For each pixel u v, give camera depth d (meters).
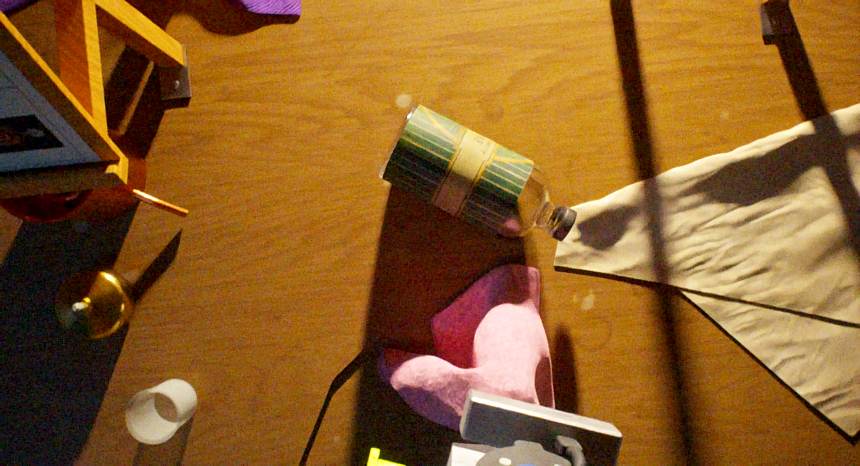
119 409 0.720
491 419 0.439
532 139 0.726
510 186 0.650
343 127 0.726
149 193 0.725
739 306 0.721
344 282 0.723
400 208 0.724
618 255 0.721
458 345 0.719
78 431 0.719
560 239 0.679
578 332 0.722
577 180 0.725
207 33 0.728
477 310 0.716
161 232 0.724
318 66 0.727
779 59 0.728
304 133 0.726
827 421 0.720
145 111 0.726
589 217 0.715
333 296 0.722
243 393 0.720
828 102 0.727
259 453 0.719
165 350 0.721
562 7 0.729
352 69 0.727
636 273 0.721
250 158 0.725
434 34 0.728
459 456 0.516
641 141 0.726
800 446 0.719
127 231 0.724
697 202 0.721
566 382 0.720
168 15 0.729
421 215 0.724
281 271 0.723
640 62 0.728
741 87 0.727
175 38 0.728
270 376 0.720
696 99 0.727
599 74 0.727
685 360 0.721
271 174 0.725
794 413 0.720
